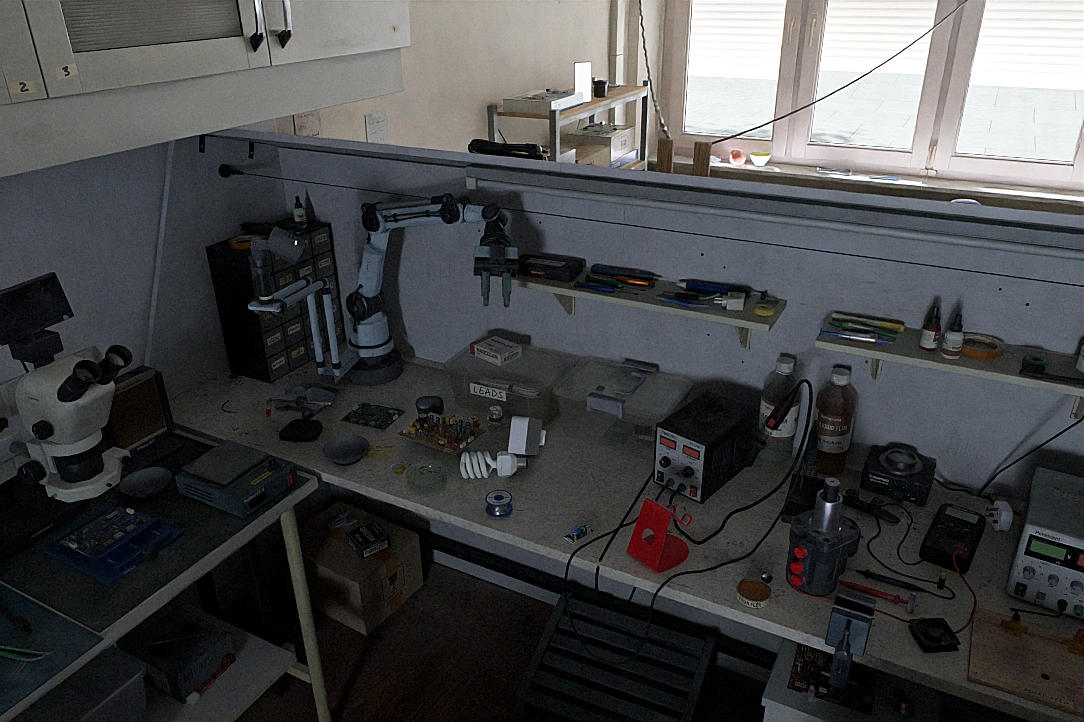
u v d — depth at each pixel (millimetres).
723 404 1754
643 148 3968
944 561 1488
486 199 2015
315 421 1983
